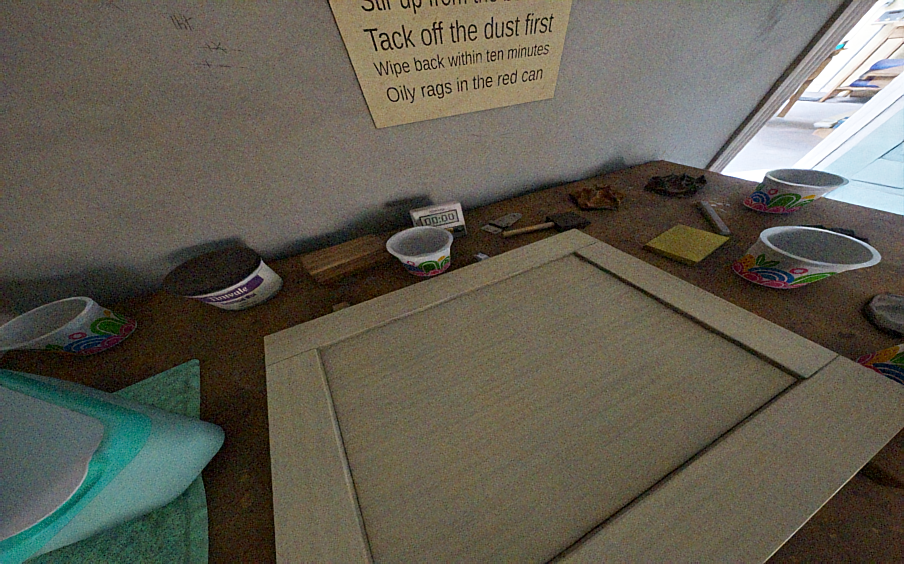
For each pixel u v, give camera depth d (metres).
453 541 0.146
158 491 0.169
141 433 0.153
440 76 0.313
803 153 2.379
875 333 0.246
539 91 0.375
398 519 0.155
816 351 0.204
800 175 0.400
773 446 0.162
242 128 0.284
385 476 0.172
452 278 0.307
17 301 0.340
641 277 0.281
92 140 0.249
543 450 0.175
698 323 0.238
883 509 0.161
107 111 0.238
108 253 0.335
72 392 0.179
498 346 0.238
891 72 1.579
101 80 0.223
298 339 0.258
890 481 0.162
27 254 0.303
